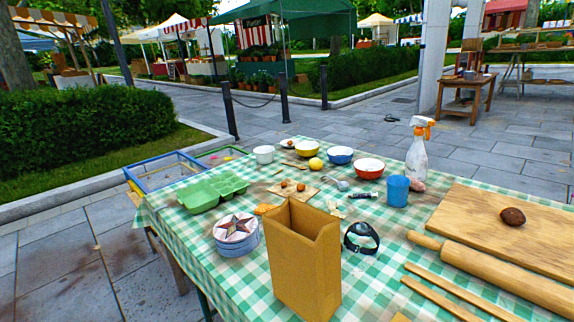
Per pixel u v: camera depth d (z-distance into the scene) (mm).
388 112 4490
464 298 480
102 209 2215
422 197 804
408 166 908
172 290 1401
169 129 3731
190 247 670
